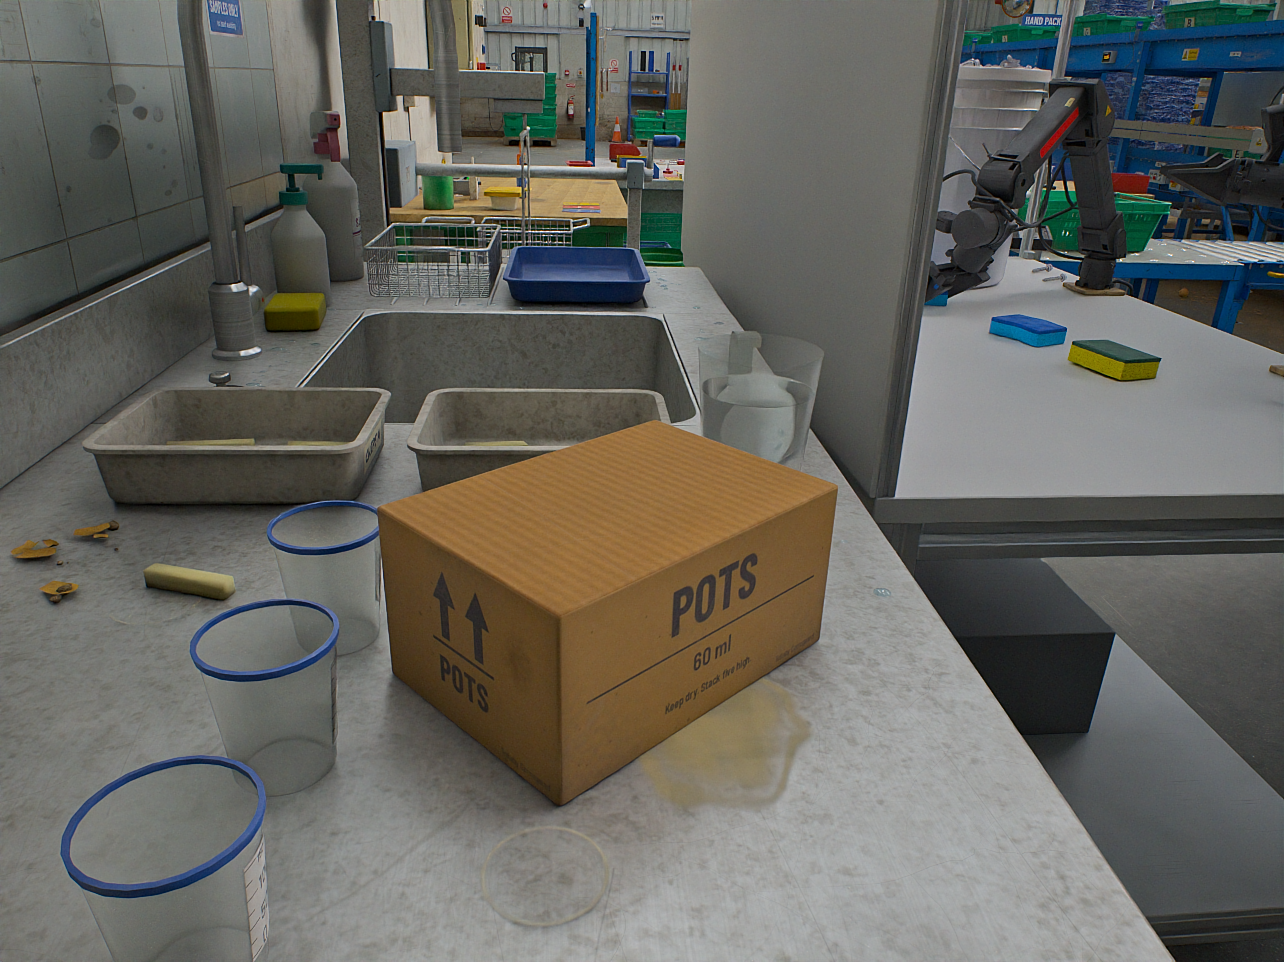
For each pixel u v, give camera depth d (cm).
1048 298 179.8
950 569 162.3
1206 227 965.5
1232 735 190.5
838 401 98.6
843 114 95.8
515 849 39.0
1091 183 170.9
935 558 93.8
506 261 657.4
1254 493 93.3
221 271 100.5
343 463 67.6
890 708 48.6
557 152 1652.7
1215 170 122.7
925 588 155.8
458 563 41.7
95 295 86.6
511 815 40.8
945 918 36.3
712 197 173.9
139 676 49.2
